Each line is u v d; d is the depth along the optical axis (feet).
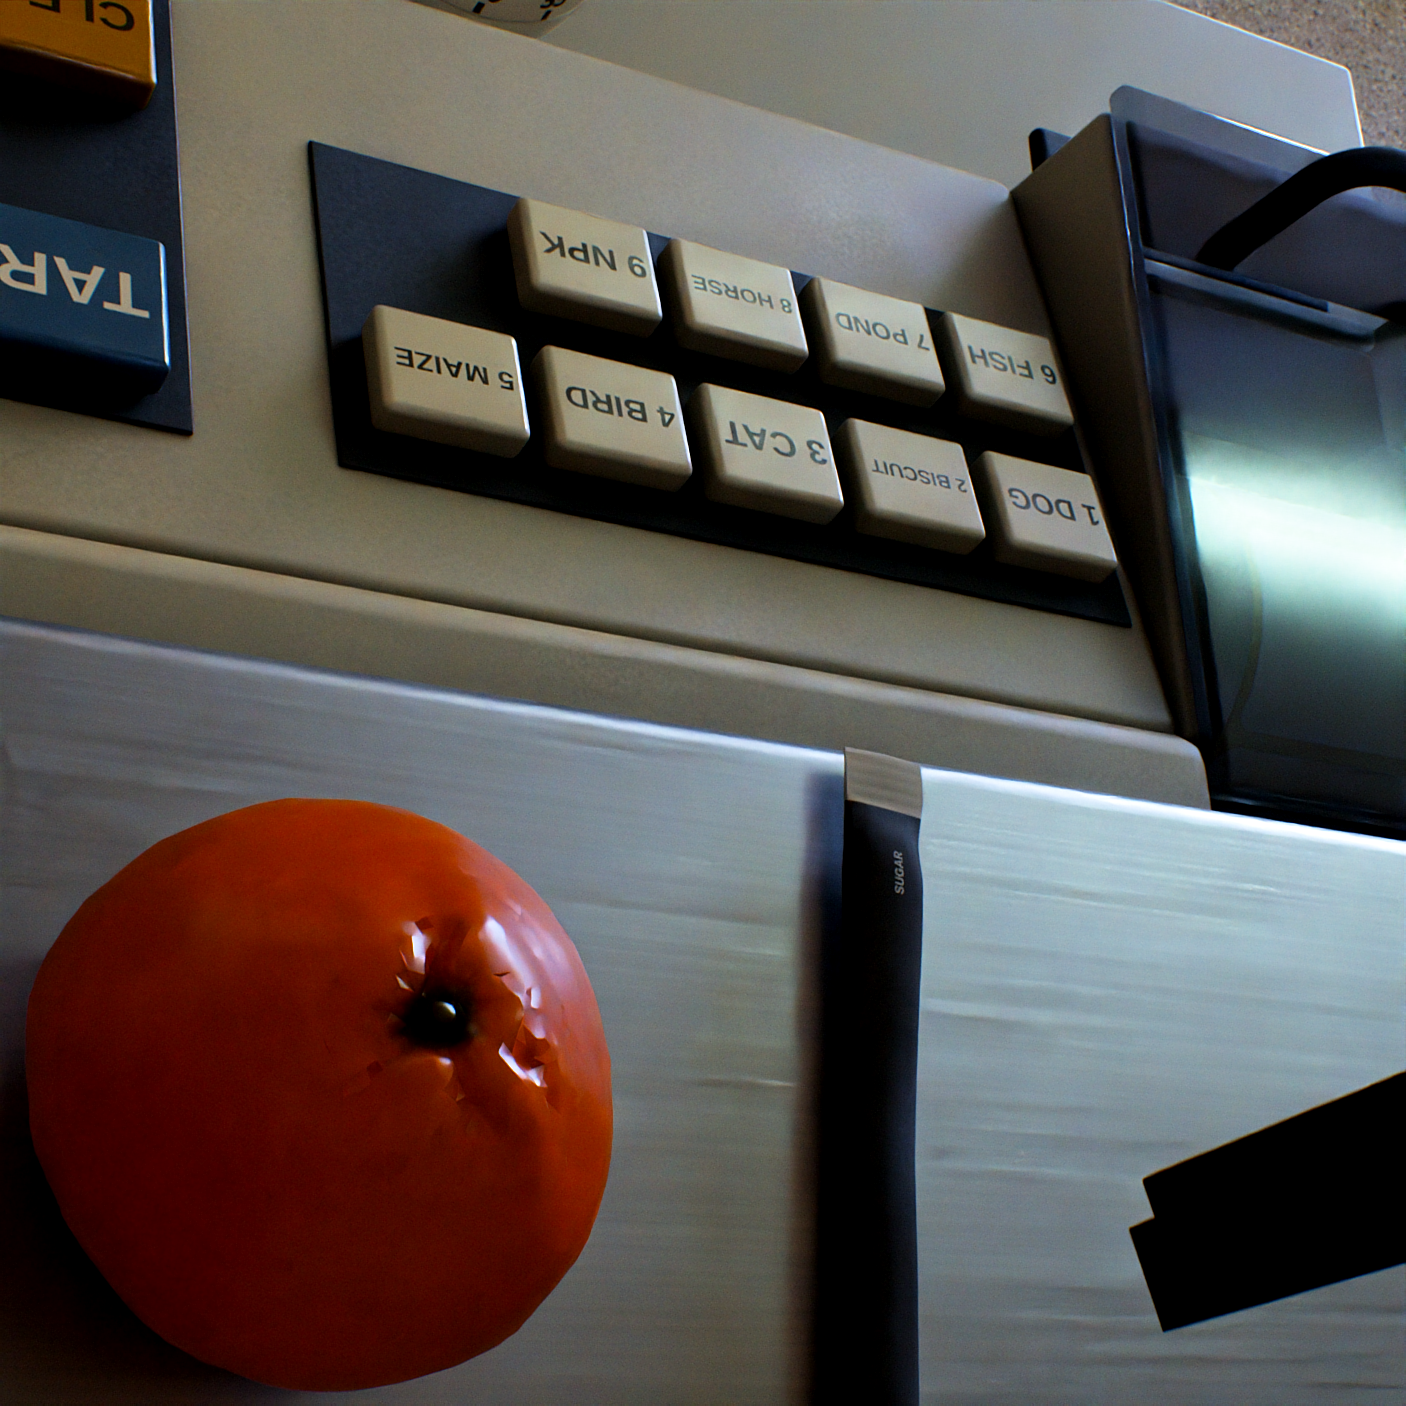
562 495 1.158
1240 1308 0.367
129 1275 0.741
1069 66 1.929
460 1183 0.719
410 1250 0.720
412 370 1.122
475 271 1.215
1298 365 1.654
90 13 1.148
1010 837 1.087
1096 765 1.225
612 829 0.981
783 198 1.383
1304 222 1.543
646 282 1.240
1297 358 1.656
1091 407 1.414
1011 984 1.057
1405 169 1.400
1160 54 1.994
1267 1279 0.350
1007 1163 1.021
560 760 0.981
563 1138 0.749
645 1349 0.906
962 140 1.833
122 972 0.728
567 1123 0.752
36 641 0.885
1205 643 1.415
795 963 1.003
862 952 1.000
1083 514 1.314
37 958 0.843
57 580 0.973
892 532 1.246
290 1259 0.713
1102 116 1.449
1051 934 1.079
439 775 0.950
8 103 1.121
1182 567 1.338
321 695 0.936
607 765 0.991
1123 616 1.319
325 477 1.094
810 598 1.208
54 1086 0.741
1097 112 1.926
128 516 1.027
